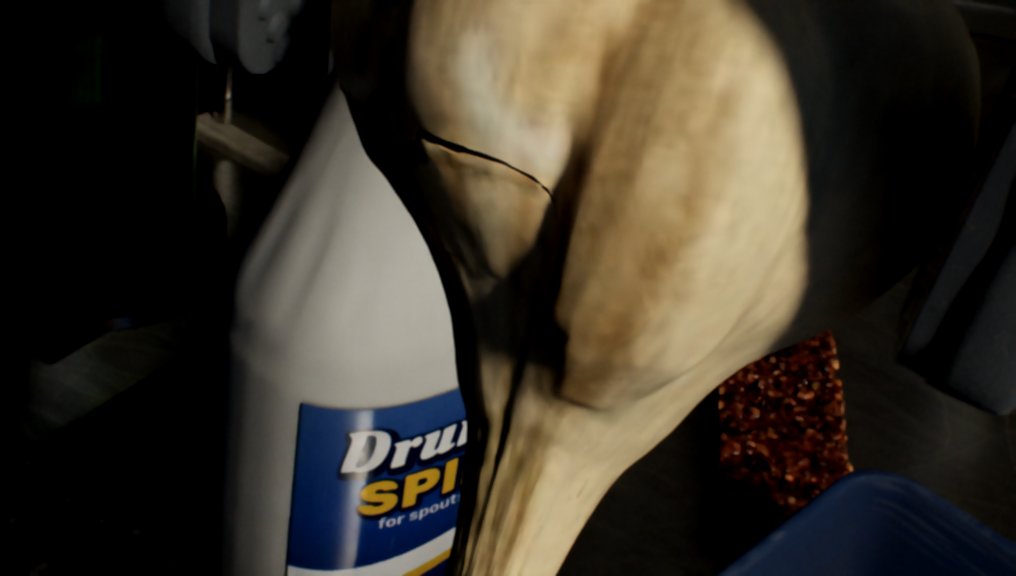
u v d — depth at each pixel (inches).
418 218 6.85
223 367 13.67
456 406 13.57
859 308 6.68
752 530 16.92
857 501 14.89
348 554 13.98
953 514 14.54
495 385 6.75
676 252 6.01
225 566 14.65
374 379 13.05
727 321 6.27
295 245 12.94
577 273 6.14
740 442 17.28
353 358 12.94
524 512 6.84
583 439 6.72
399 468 13.61
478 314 6.70
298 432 13.31
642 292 6.09
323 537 13.84
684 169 5.95
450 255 6.62
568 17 6.02
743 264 6.14
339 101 12.81
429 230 6.83
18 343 34.99
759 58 6.02
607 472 6.89
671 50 5.99
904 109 6.28
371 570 14.16
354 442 13.31
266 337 13.11
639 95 5.99
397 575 14.34
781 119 6.05
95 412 17.09
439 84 6.09
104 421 16.97
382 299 12.85
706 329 6.25
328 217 12.81
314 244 12.87
